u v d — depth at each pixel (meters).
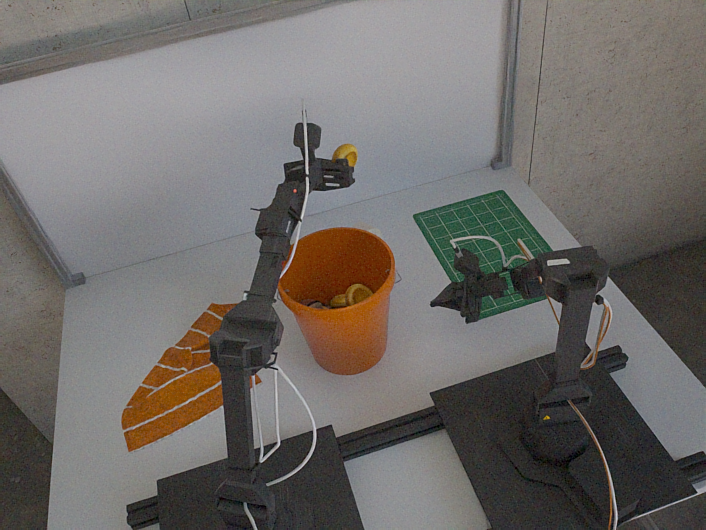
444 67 1.685
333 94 1.642
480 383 1.328
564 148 2.098
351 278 1.488
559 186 2.213
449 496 1.203
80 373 1.539
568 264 0.950
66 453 1.374
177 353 1.518
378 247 1.373
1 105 1.414
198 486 1.230
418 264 1.680
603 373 1.310
